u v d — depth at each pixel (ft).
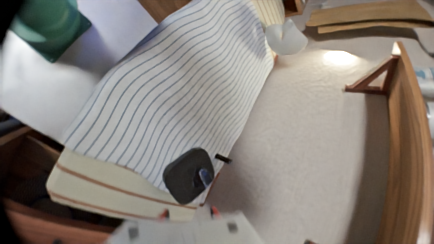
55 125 0.654
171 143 0.997
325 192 1.013
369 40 1.539
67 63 0.655
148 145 0.866
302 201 1.071
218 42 1.176
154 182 0.921
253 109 1.978
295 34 1.478
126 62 0.680
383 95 1.112
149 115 0.846
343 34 1.881
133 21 0.932
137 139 0.805
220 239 0.197
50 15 0.353
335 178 1.028
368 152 0.974
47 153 1.037
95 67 0.808
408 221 0.395
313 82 1.696
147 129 0.848
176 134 1.020
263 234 1.065
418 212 0.350
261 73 1.800
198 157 1.028
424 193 0.357
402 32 1.267
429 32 0.997
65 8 0.436
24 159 0.830
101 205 0.650
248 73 1.585
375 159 0.914
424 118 0.486
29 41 0.362
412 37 1.142
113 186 0.708
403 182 0.553
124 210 0.763
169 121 0.962
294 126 1.512
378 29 1.538
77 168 0.550
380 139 0.960
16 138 0.663
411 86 0.600
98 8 0.707
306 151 1.295
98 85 0.620
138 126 0.800
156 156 0.918
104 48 0.825
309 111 1.511
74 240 0.521
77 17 0.521
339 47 1.778
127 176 0.775
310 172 1.170
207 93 1.185
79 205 0.552
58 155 1.138
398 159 0.682
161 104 0.897
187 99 1.047
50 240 0.412
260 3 1.576
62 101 0.674
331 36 2.001
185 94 1.027
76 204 0.540
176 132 1.018
